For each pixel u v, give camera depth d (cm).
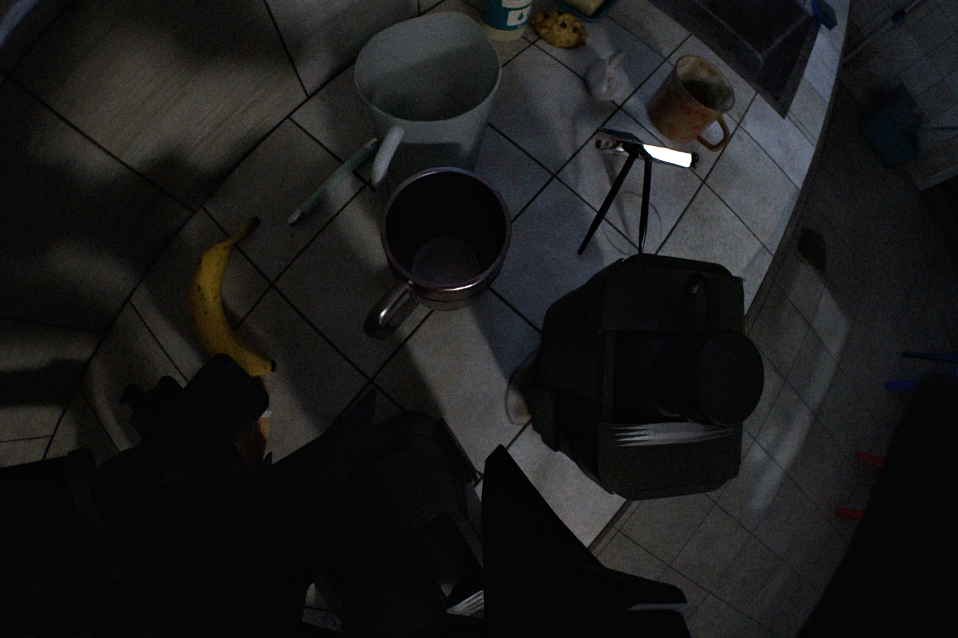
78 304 28.1
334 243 38.8
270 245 38.0
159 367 34.4
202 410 19.7
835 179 156.4
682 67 40.2
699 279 20.7
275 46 31.5
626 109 45.5
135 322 34.7
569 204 42.2
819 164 156.0
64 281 24.9
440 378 37.9
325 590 17.9
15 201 15.7
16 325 20.4
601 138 44.2
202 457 14.8
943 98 114.8
